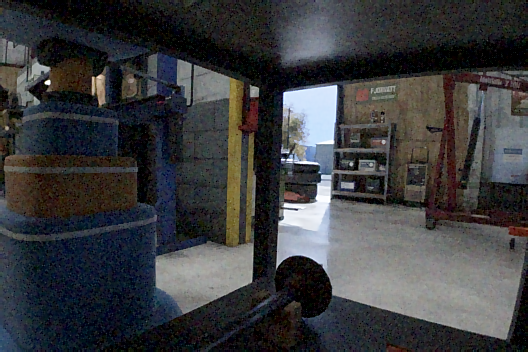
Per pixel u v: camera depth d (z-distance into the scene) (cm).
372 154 511.3
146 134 261.1
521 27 44.8
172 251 189.8
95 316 61.0
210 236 217.9
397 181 488.2
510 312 109.5
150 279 73.9
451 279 149.9
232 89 194.6
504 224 233.9
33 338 54.8
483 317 107.6
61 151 60.3
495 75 383.8
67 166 57.8
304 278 68.1
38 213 56.4
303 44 67.1
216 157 208.7
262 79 88.4
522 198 365.1
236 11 52.8
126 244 66.3
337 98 528.1
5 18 53.2
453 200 287.7
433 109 444.3
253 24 58.0
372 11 49.7
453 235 255.8
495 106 388.8
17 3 39.8
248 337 62.6
